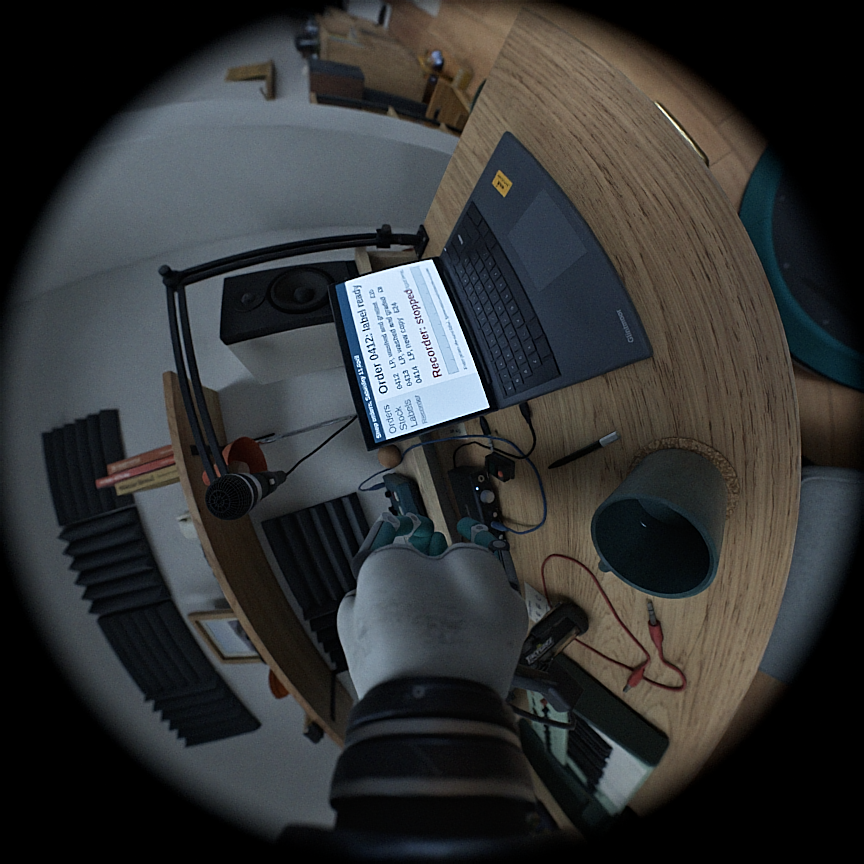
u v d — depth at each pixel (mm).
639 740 117
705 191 59
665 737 108
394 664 52
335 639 508
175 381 313
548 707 267
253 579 389
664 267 102
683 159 58
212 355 482
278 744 365
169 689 274
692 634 111
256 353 341
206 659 355
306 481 561
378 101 632
